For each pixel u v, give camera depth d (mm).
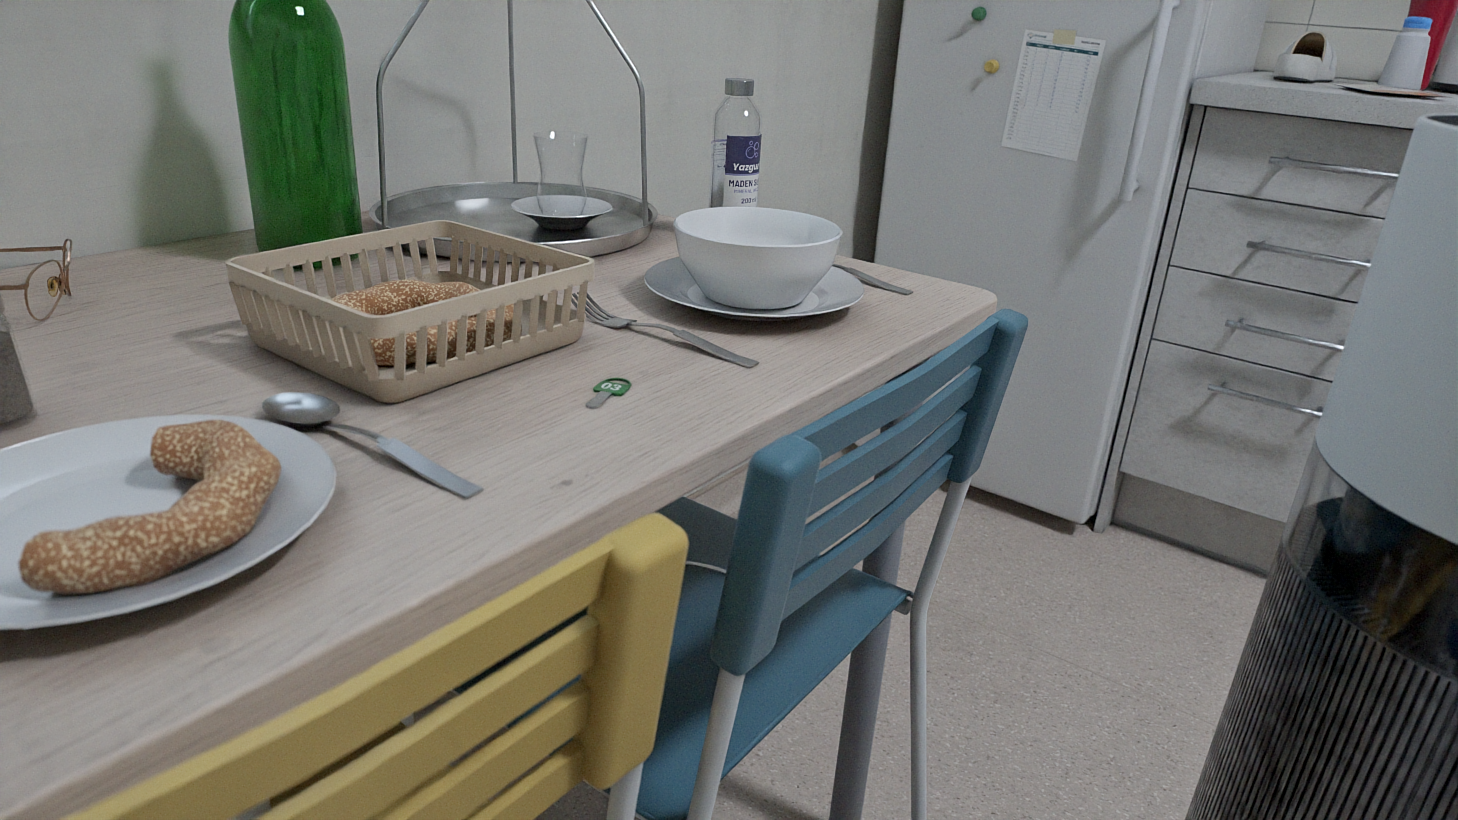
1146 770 1356
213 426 493
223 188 984
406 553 459
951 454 849
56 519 460
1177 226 1714
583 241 952
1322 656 532
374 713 354
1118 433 1885
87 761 328
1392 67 1514
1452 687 471
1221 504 1864
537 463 552
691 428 607
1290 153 1567
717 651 598
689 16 1474
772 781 1303
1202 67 1636
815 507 617
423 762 392
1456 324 448
